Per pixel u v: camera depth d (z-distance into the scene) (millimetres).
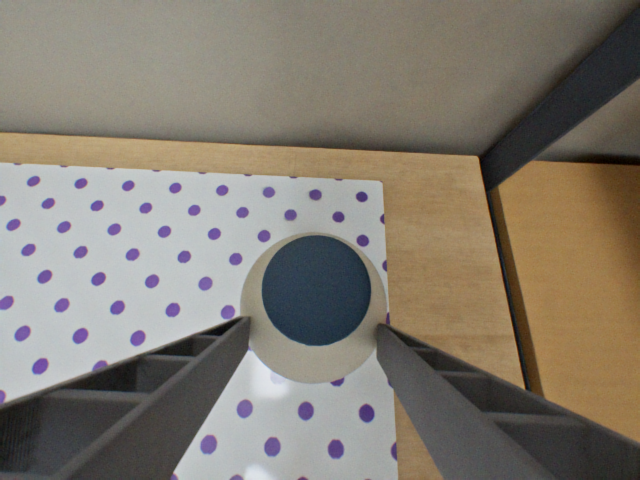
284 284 68
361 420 175
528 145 204
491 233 226
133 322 191
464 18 161
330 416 175
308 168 243
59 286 199
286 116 241
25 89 224
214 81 209
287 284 68
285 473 164
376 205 229
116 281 201
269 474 164
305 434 171
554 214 233
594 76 157
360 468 166
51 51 191
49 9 165
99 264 205
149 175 233
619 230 230
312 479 163
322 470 165
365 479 164
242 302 99
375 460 168
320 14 162
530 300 207
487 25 164
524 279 213
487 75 195
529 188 242
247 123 251
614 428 179
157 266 206
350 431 172
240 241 214
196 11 163
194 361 51
